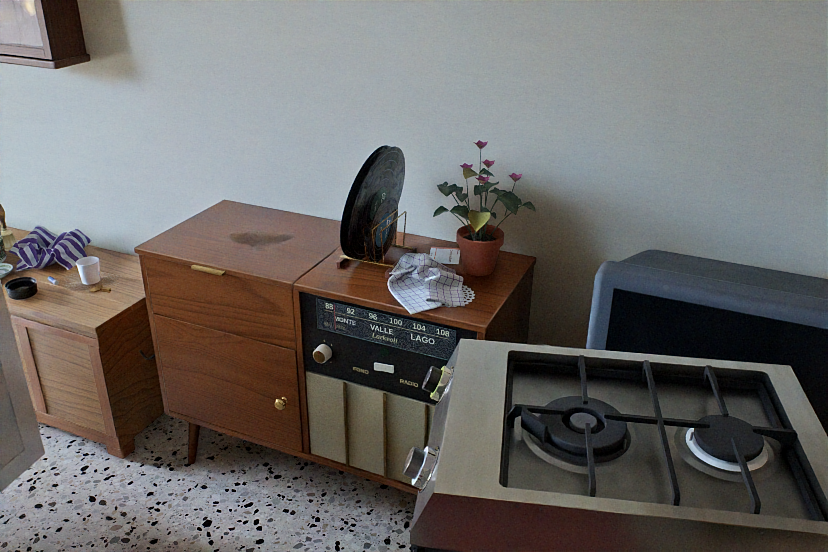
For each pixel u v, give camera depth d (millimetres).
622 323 1550
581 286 2058
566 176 1950
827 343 1398
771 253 1819
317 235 2177
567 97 1868
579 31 1794
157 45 2311
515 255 2067
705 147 1783
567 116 1887
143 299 2391
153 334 2222
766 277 1570
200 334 2138
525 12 1827
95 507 2278
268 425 2176
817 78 1633
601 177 1914
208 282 2044
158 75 2355
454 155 2055
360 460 2087
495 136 1985
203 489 2349
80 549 2134
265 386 2116
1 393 2117
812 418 1180
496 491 1033
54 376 2427
